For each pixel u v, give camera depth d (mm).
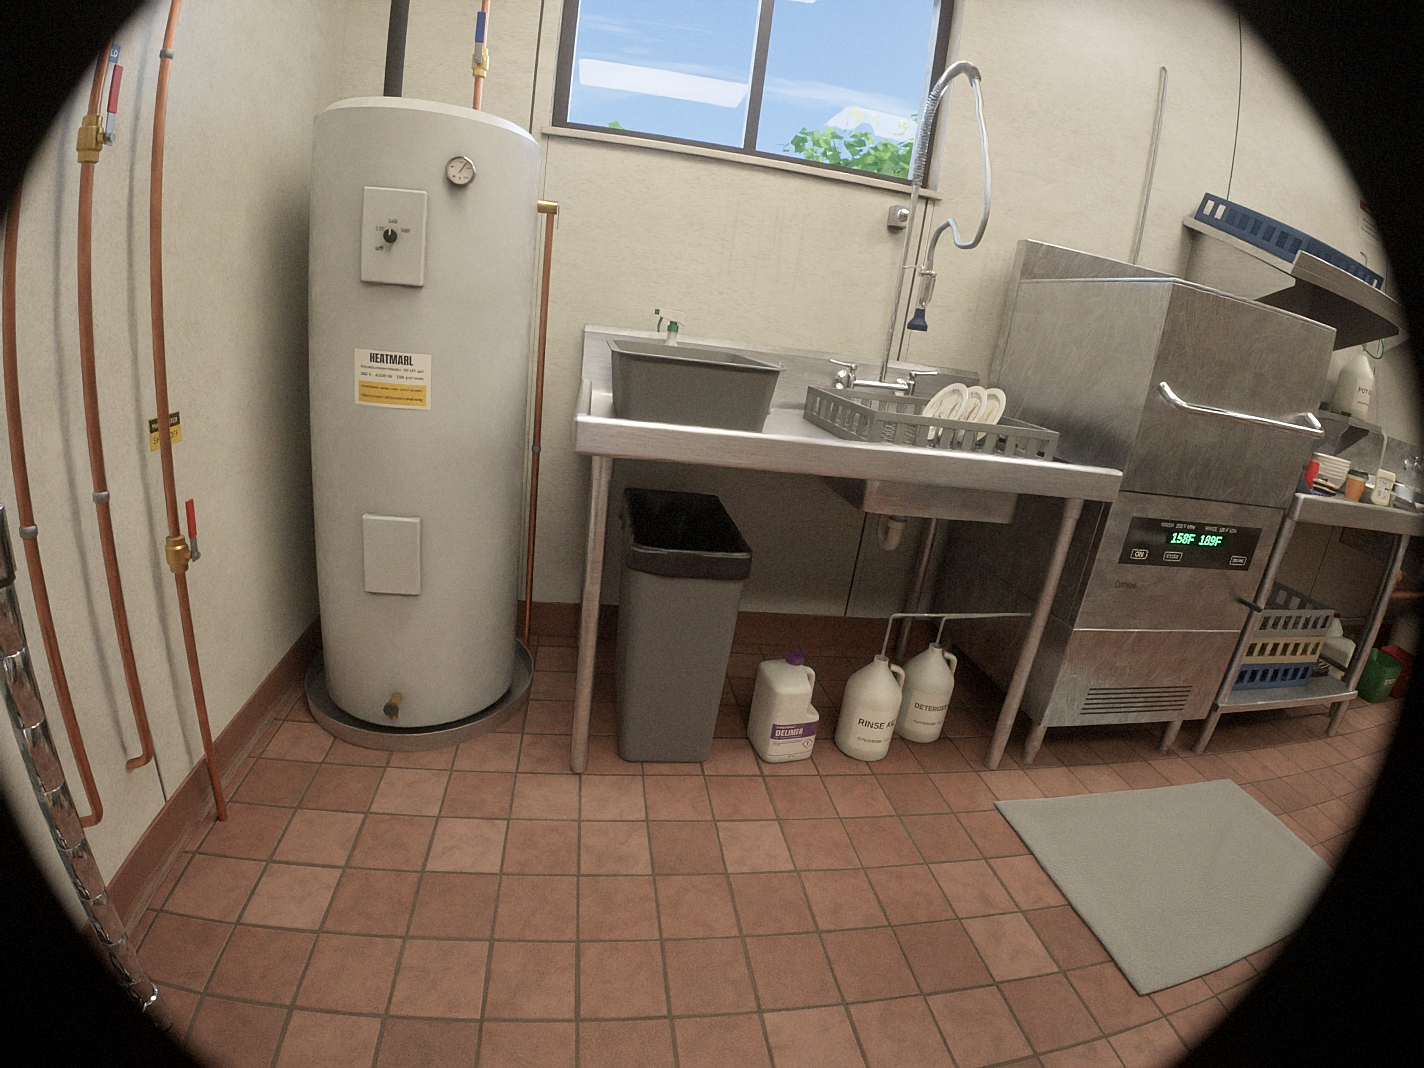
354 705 1599
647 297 1940
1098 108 1932
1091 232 2057
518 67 1702
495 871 1266
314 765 1471
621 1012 1012
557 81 1788
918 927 1239
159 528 1091
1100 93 1918
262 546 1515
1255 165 2054
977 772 1757
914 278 2030
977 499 1598
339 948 1038
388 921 1111
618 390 1422
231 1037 828
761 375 1392
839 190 1919
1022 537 1872
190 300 1122
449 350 1376
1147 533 1575
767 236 1933
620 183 1834
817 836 1471
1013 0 1799
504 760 1594
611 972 1084
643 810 1492
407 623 1523
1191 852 1466
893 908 1284
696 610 1526
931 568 2358
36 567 727
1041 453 2140
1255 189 2082
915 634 2426
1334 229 2173
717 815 1505
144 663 1057
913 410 2006
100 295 871
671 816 1483
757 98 1878
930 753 1825
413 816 1375
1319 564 2671
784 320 2016
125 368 957
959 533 2200
